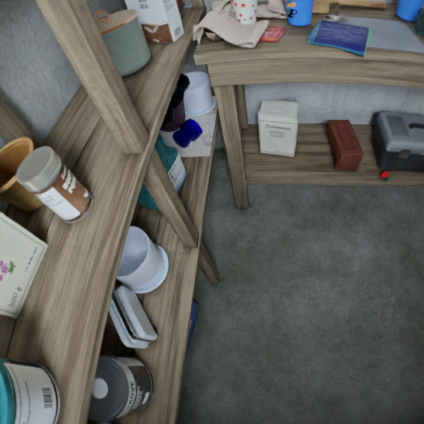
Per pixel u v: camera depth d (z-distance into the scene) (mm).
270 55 597
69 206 354
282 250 1168
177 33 669
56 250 362
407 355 817
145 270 658
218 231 1277
